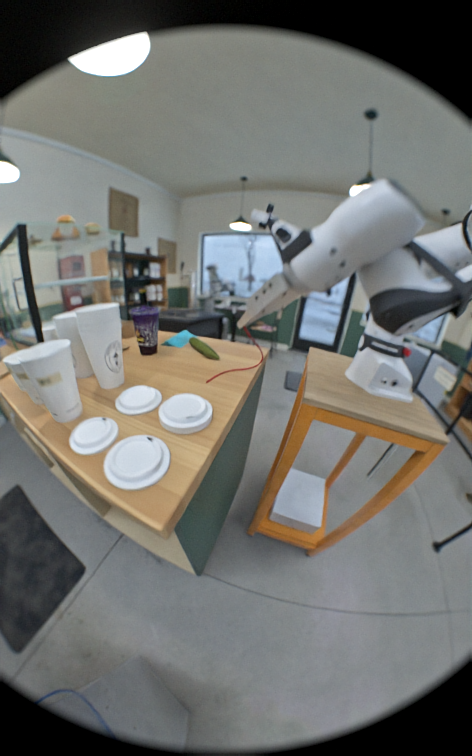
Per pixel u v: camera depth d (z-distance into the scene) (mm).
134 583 600
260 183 2036
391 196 103
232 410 355
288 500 821
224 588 631
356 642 344
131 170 1575
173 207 2666
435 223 1420
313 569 689
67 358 254
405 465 368
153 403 347
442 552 566
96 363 347
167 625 464
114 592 542
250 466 1284
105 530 795
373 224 133
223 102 633
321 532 747
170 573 671
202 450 268
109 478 205
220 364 534
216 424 319
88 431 261
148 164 1506
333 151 1024
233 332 3335
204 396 390
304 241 200
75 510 846
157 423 310
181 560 657
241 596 600
